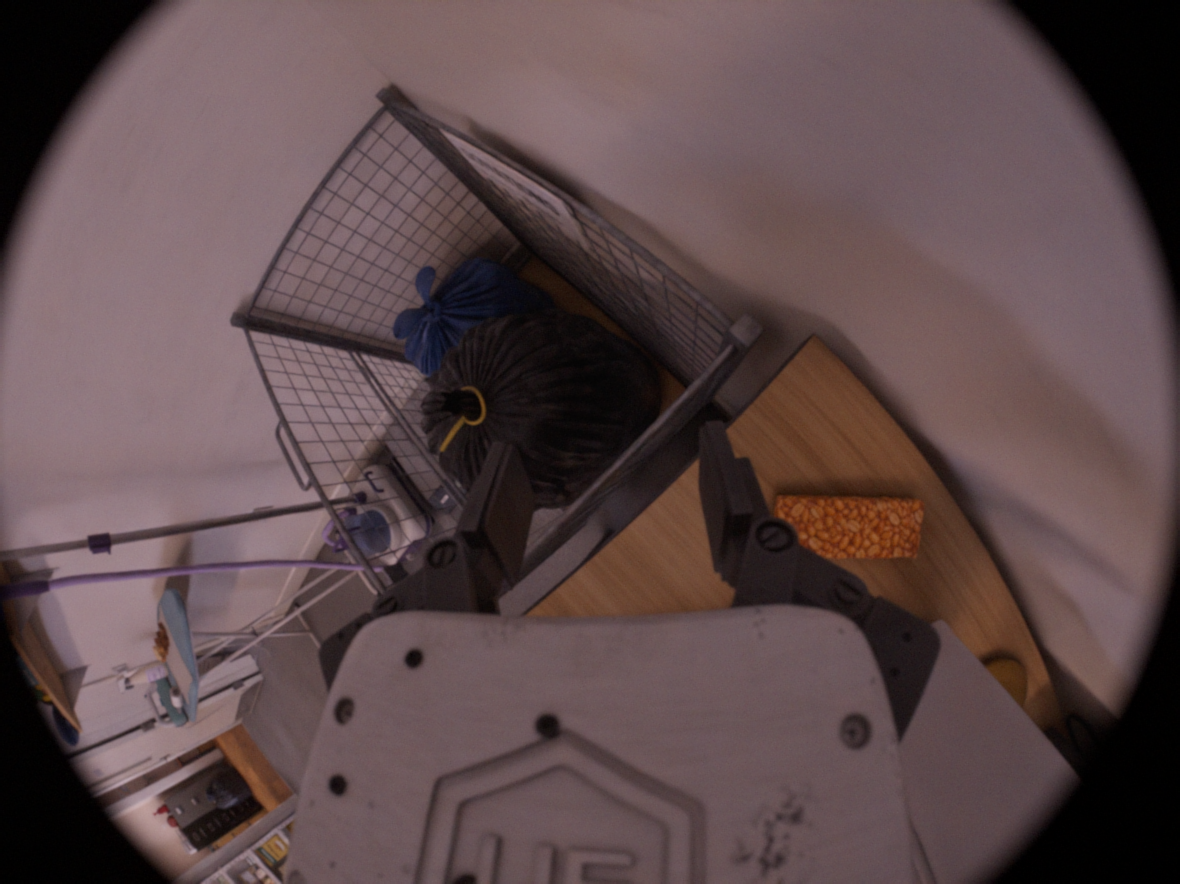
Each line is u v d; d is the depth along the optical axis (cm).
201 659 91.9
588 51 16.0
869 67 6.6
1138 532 5.0
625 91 18.0
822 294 22.0
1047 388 8.9
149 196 28.6
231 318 57.0
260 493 102.5
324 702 169.4
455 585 8.3
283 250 59.2
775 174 15.9
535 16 14.8
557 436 56.4
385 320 99.4
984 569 18.9
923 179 8.7
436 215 84.3
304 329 75.1
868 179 11.1
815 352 23.6
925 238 10.9
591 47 15.5
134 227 29.4
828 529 22.0
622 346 71.3
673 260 41.1
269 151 41.6
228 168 37.7
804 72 8.9
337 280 76.4
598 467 70.6
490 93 30.7
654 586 26.8
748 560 7.5
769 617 5.1
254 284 58.7
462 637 5.7
